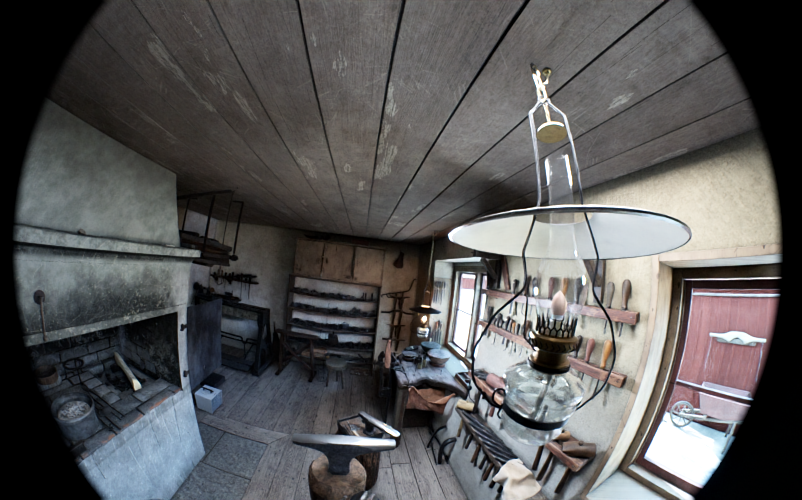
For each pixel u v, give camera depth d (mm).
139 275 654
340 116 609
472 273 2575
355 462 885
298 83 449
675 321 397
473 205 1350
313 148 825
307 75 423
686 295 386
